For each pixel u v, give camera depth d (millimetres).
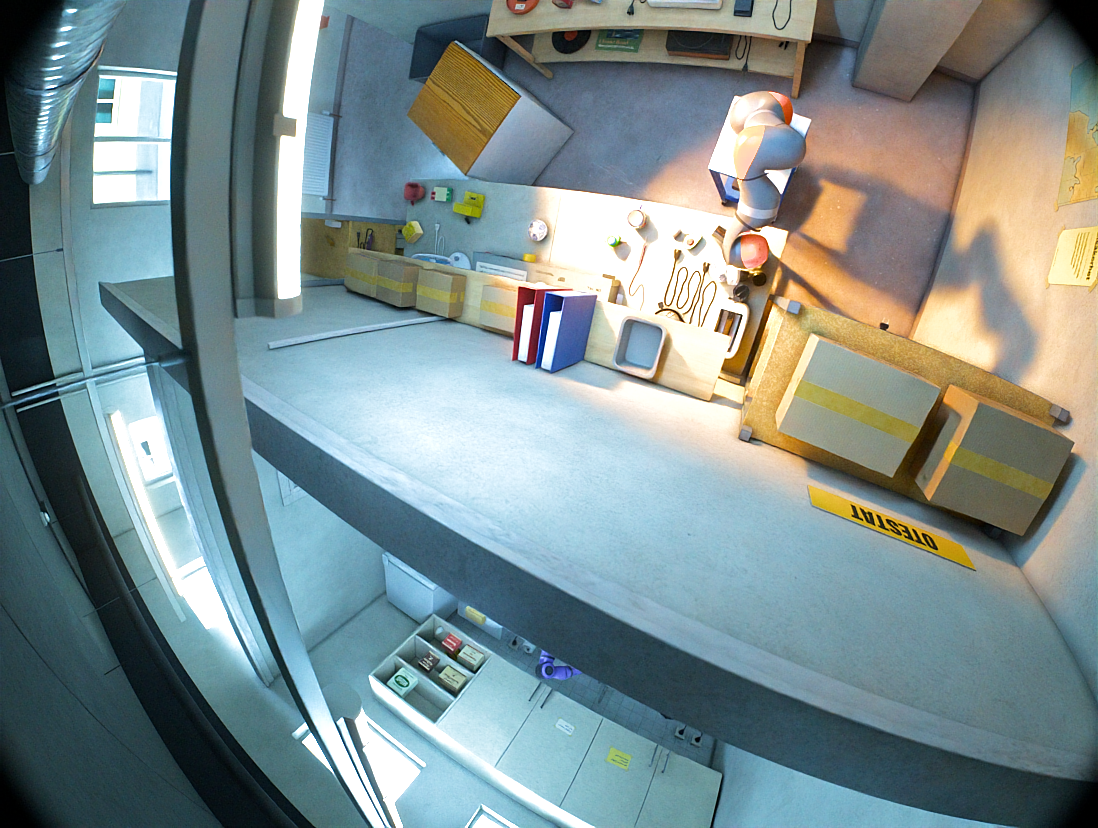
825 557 739
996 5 750
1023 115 967
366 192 3831
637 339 1584
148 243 2606
